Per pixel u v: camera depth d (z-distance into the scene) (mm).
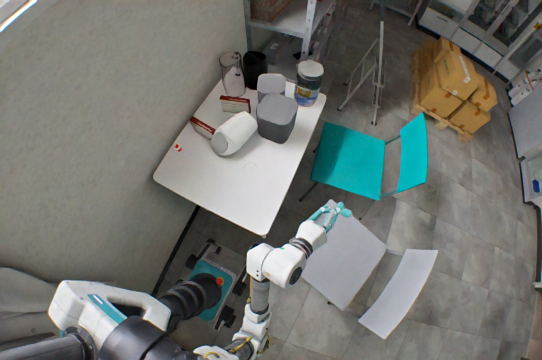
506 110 2056
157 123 806
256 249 500
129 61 544
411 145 992
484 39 2022
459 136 1814
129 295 426
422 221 1511
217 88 1059
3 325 247
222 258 1439
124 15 439
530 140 1523
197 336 1224
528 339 949
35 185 384
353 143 1265
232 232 1509
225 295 1004
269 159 903
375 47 2332
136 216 890
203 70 938
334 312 1288
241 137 830
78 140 487
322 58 2029
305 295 1341
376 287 1341
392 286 787
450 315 1199
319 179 1184
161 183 865
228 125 817
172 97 825
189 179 871
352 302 1309
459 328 1143
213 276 1026
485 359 978
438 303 1251
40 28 252
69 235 539
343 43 2331
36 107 327
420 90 1851
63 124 420
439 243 1435
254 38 1250
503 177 1649
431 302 1261
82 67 406
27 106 303
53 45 302
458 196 1582
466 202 1557
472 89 1322
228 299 1332
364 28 2509
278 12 1032
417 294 631
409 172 944
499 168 1690
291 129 895
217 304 977
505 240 1388
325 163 1219
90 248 651
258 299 530
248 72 940
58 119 400
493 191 1589
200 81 958
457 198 1575
